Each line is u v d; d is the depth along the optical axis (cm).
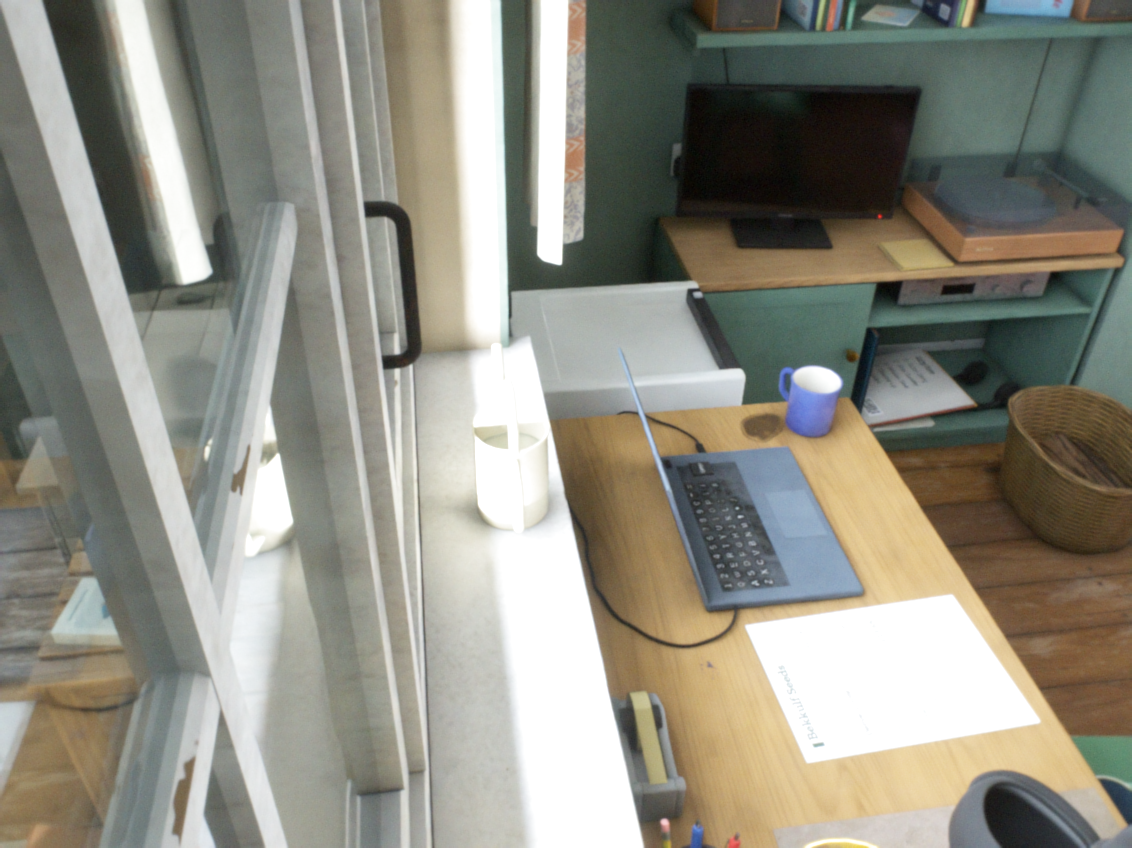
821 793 109.7
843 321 244.9
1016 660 125.2
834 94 229.9
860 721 117.3
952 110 261.0
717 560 136.5
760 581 133.4
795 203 246.3
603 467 155.1
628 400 174.1
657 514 146.4
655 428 163.5
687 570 137.2
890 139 236.5
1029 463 247.0
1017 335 291.1
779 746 114.5
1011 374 295.6
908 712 118.4
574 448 158.9
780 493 148.1
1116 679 215.9
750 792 109.7
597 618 129.9
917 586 135.4
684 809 107.9
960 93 258.4
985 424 277.4
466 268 135.1
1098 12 226.2
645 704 110.3
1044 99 262.9
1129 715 208.2
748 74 247.1
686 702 119.3
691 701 119.4
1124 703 210.7
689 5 234.9
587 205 262.2
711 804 108.4
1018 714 118.4
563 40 117.8
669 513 146.6
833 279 237.2
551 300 197.5
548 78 120.9
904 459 276.9
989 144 268.5
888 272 238.6
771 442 160.8
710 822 106.7
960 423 277.6
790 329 244.0
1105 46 251.6
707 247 247.8
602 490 150.6
